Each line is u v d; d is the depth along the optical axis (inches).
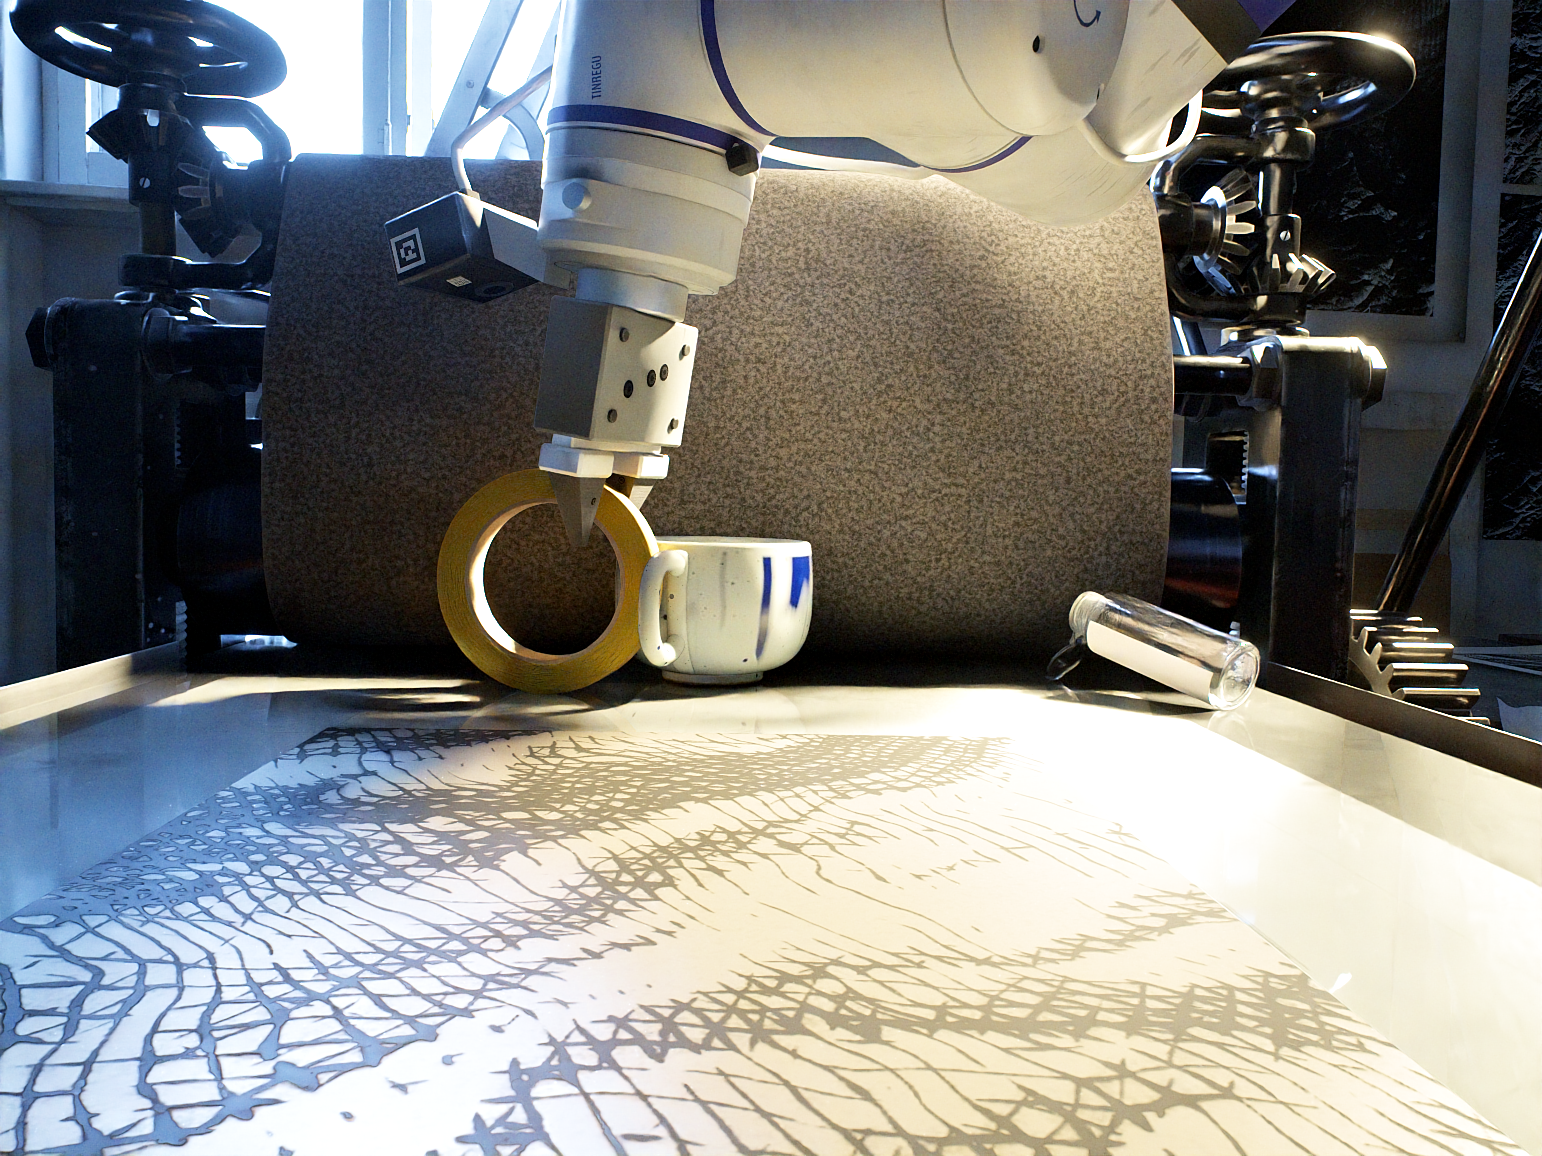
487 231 21.83
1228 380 26.66
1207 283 94.33
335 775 15.01
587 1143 6.64
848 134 18.74
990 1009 8.51
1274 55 26.10
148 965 8.94
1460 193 97.59
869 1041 7.96
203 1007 8.25
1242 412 28.34
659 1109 7.02
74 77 84.47
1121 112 20.73
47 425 86.22
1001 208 27.31
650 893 10.81
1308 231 95.48
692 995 8.64
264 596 26.41
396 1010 8.25
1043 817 13.81
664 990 8.72
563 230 19.81
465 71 64.58
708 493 26.00
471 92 64.65
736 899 10.73
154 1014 8.12
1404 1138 6.90
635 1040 7.89
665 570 21.00
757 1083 7.36
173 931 9.64
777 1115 6.97
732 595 22.11
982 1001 8.66
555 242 20.03
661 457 22.82
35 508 84.91
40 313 25.46
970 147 19.15
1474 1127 7.04
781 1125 6.88
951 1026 8.21
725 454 25.96
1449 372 98.73
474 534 21.97
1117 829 13.37
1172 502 27.34
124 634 25.58
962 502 26.21
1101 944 9.85
